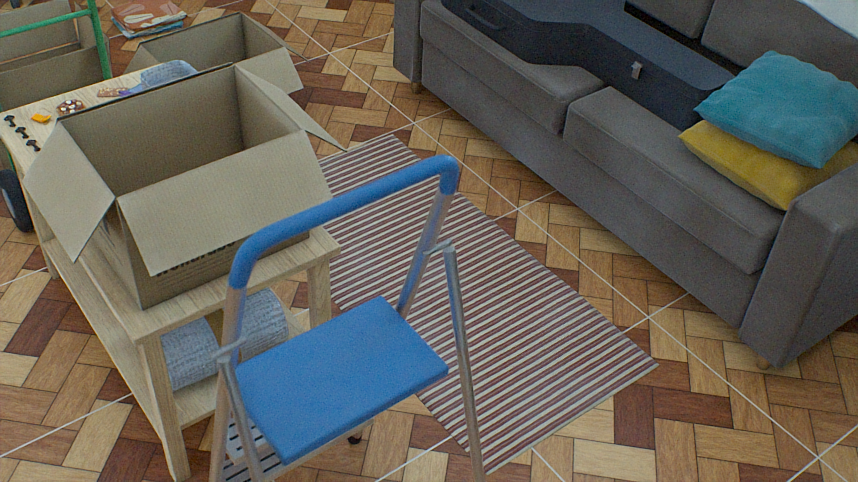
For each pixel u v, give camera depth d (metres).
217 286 1.912
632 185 2.580
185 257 1.693
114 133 1.925
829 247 2.117
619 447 2.309
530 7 2.789
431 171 1.325
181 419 2.144
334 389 1.581
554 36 2.759
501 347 2.537
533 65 2.820
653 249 2.645
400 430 2.323
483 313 2.632
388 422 2.340
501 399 2.401
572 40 2.767
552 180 2.918
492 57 2.894
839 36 2.556
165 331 1.837
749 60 2.802
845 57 2.558
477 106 3.108
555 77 2.773
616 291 2.726
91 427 2.295
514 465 2.257
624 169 2.579
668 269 2.624
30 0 3.917
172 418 2.034
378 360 1.633
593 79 2.772
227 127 2.099
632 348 2.552
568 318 2.629
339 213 1.254
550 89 2.731
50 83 2.788
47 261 2.629
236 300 1.279
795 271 2.223
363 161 3.147
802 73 2.370
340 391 1.578
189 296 1.888
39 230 2.551
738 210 2.329
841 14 2.526
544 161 2.915
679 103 2.548
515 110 2.940
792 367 2.529
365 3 4.008
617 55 2.676
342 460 2.250
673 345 2.574
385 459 2.257
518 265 2.786
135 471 2.205
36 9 2.976
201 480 2.193
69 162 1.770
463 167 3.152
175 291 1.876
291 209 1.799
